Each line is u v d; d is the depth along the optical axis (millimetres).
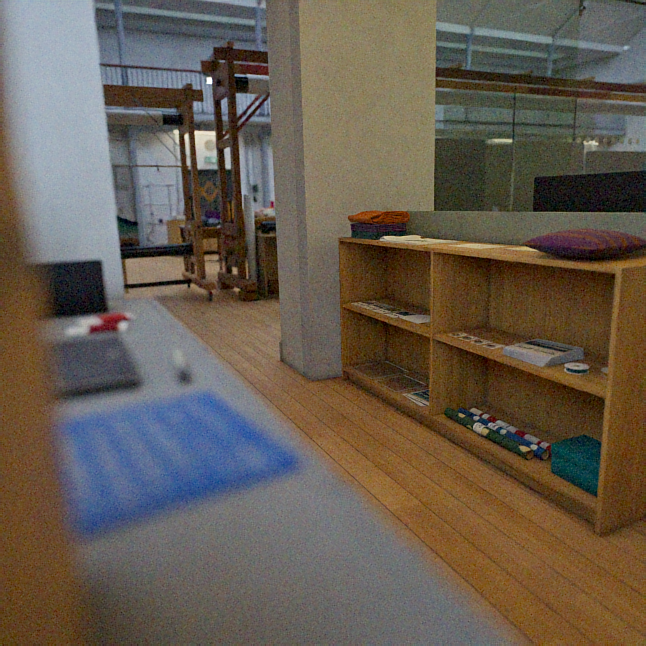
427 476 2185
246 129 15578
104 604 301
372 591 305
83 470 450
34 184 1195
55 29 1161
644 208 2138
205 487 418
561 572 1609
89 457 473
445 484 2120
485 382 2661
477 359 2613
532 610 1465
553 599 1503
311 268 3236
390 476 2193
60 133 1199
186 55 17480
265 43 18457
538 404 2366
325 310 3325
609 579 1574
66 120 1199
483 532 1811
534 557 1679
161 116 6171
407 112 3320
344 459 2348
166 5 14791
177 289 7190
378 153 3287
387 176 3341
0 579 97
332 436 2580
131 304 1217
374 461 2322
